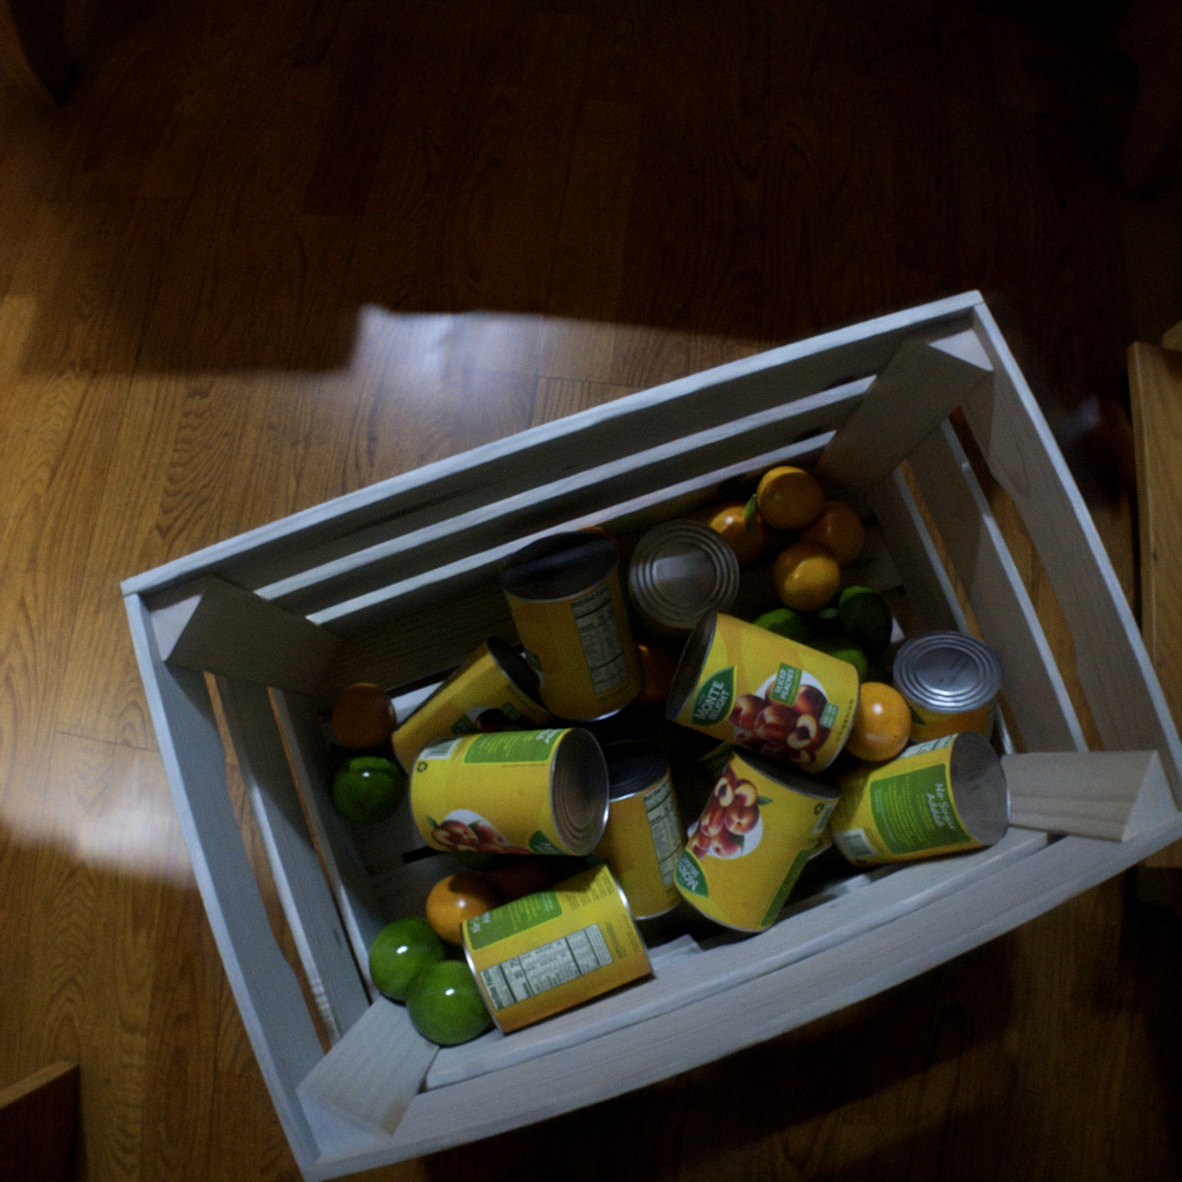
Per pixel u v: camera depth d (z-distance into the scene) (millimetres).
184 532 691
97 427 712
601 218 748
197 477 701
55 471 704
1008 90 785
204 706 440
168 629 408
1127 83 793
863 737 523
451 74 787
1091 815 420
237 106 785
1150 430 567
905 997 610
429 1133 351
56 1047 602
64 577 684
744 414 482
